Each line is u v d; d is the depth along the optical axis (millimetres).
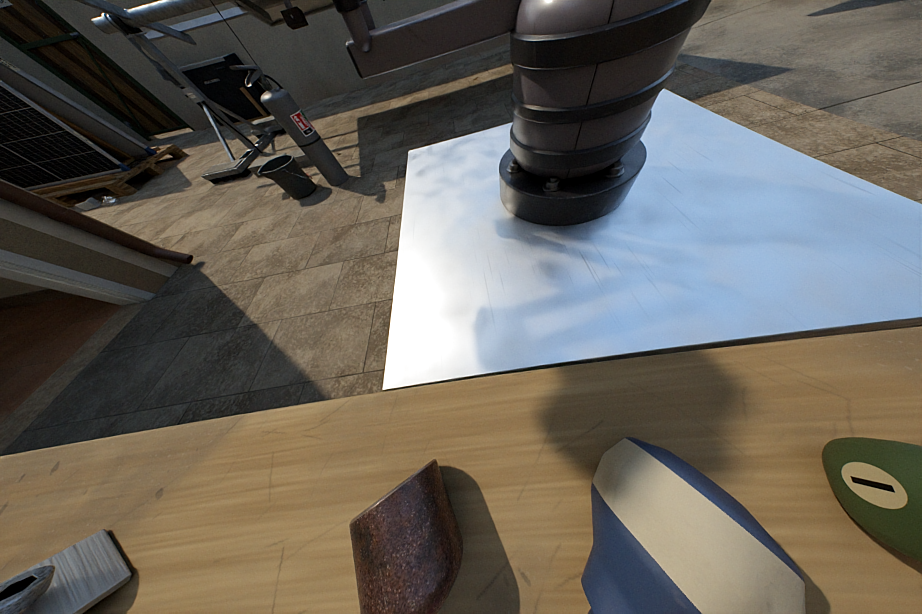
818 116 1253
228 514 117
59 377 1254
